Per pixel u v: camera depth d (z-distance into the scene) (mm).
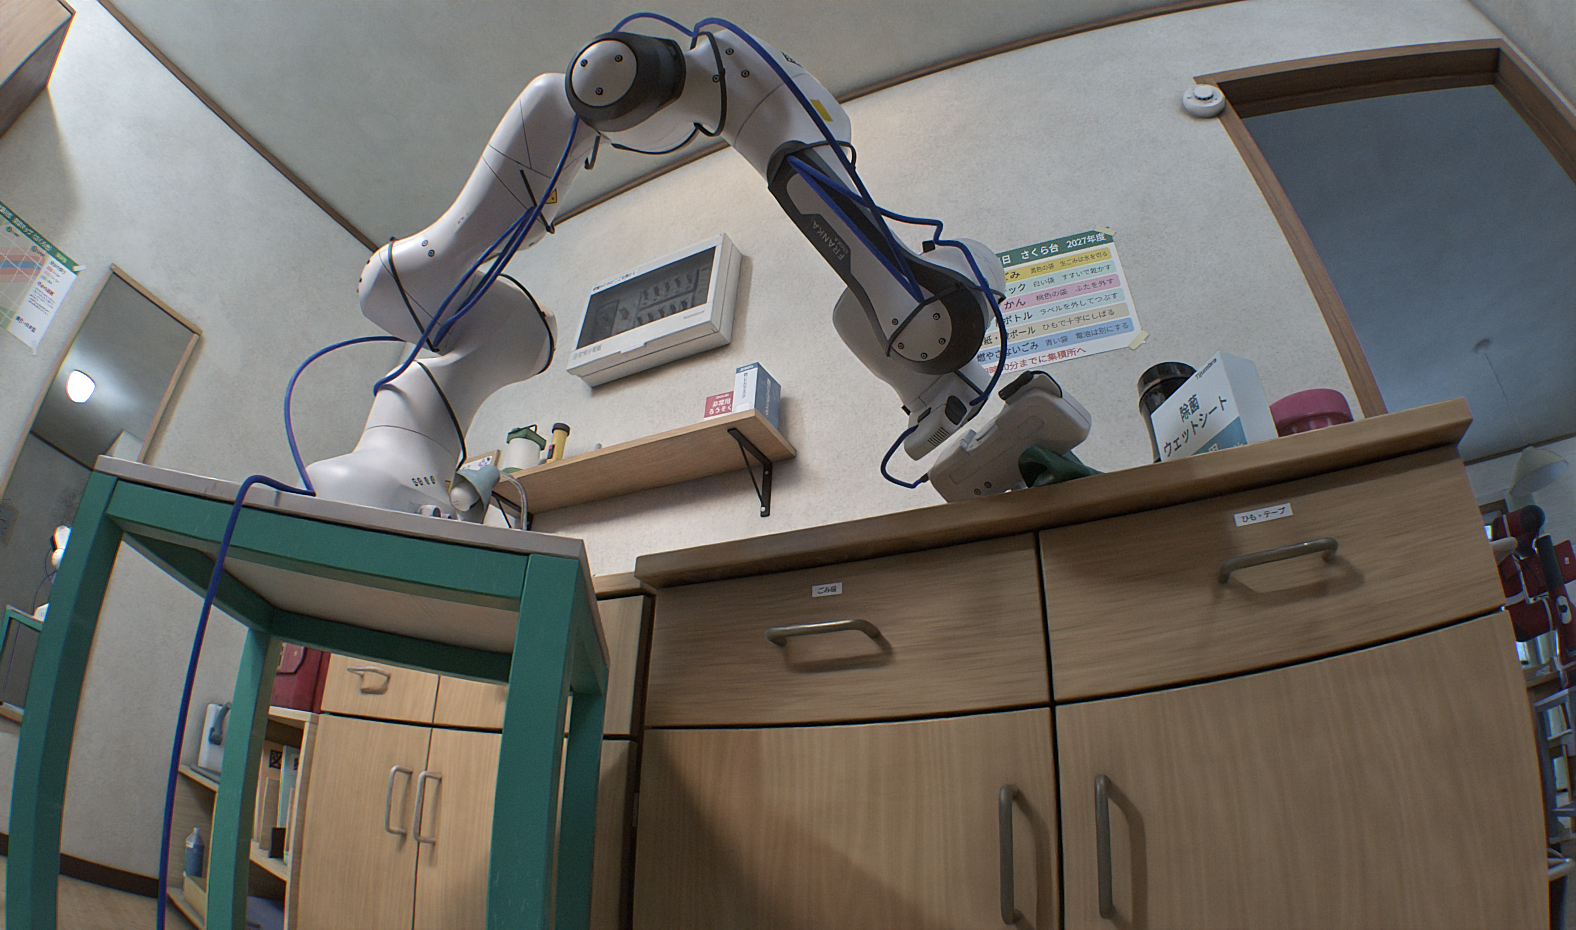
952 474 803
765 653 769
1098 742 584
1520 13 1016
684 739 758
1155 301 1274
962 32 1822
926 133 1793
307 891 926
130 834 1150
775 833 665
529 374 793
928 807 619
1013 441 737
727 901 647
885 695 691
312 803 1019
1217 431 703
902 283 579
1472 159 1872
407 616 644
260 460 1920
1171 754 550
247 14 1477
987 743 627
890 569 754
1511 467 3746
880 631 726
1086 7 1707
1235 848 486
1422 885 388
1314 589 555
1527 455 2436
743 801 695
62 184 1186
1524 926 315
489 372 723
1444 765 426
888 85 1969
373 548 433
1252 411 681
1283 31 1455
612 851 747
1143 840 525
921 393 724
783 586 799
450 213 683
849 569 775
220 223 1806
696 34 642
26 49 783
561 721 427
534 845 373
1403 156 1953
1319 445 580
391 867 871
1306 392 743
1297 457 586
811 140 609
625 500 1614
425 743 956
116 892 1007
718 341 1696
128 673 1314
